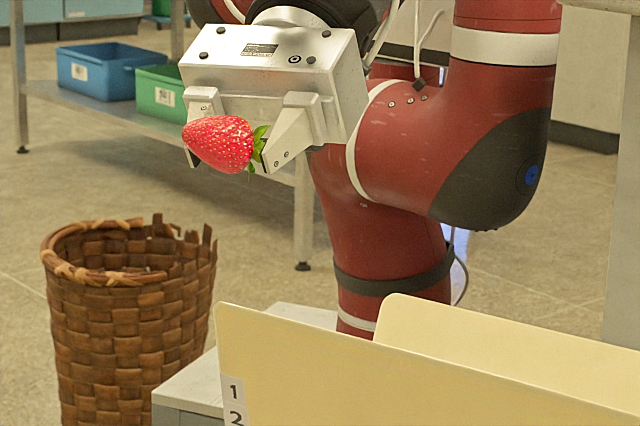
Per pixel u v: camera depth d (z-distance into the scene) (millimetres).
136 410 2350
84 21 7697
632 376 636
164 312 2296
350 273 1502
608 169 4946
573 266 3799
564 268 3779
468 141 1259
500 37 1229
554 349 660
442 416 557
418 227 1480
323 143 784
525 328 670
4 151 4983
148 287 2266
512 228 4158
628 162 1095
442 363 546
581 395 649
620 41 5006
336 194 1440
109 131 5361
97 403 2355
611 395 641
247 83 793
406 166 1307
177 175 4698
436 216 1320
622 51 5006
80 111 4550
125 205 4303
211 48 809
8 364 3000
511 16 1223
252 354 609
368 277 1489
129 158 4925
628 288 1116
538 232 4122
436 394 554
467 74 1253
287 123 762
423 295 1493
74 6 7553
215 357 1625
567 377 654
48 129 5369
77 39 7694
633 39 1070
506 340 675
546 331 664
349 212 1461
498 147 1253
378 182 1344
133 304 2268
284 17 812
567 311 3432
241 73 790
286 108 771
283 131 758
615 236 1118
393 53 1448
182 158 4946
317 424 602
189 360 2386
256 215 4228
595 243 4024
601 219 4283
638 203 1093
